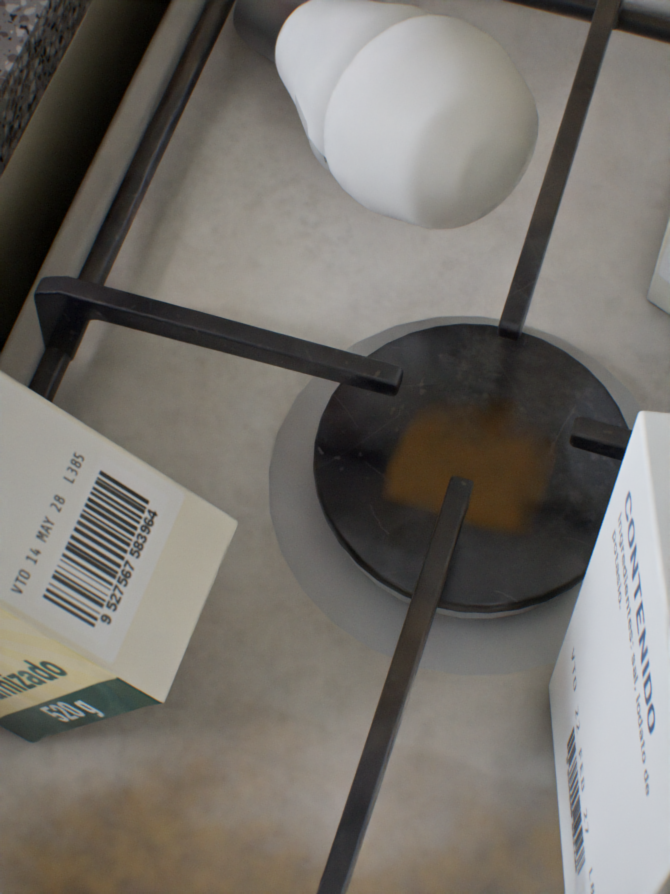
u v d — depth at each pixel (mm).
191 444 500
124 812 450
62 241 524
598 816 389
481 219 538
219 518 417
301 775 456
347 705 465
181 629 404
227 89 560
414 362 494
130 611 398
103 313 470
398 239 534
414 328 519
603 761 383
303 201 540
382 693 418
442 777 456
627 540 357
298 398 508
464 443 481
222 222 536
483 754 460
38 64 527
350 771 457
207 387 509
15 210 545
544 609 478
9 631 393
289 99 559
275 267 529
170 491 412
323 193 542
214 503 492
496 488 475
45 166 561
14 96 515
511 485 475
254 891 441
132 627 397
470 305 524
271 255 531
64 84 555
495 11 578
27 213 557
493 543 468
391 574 466
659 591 328
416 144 485
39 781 453
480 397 488
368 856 446
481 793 455
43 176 562
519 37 573
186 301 522
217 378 510
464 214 503
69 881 441
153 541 406
